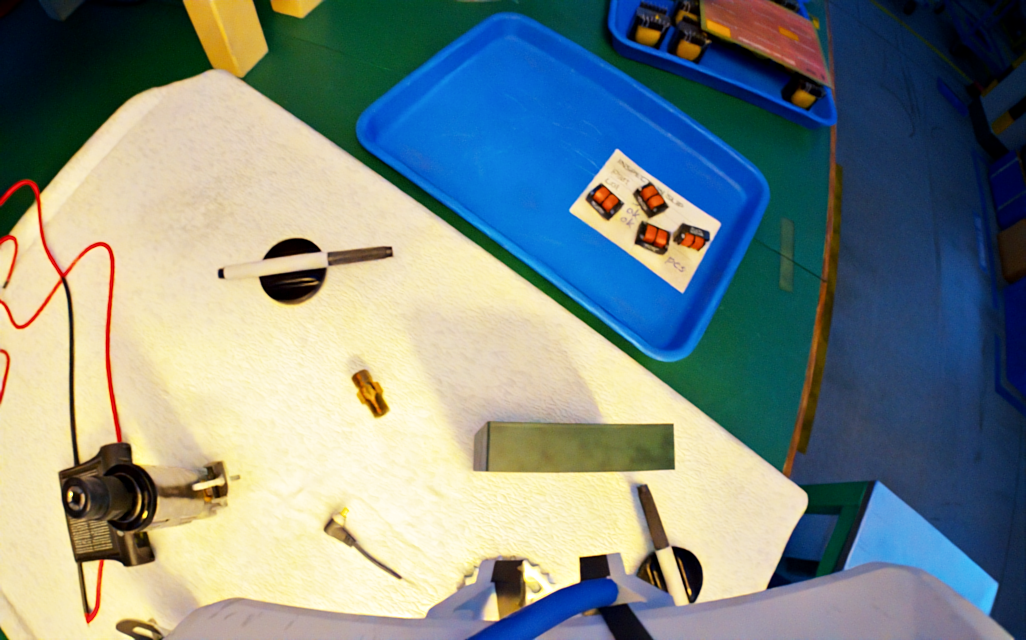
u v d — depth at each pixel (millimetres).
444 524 303
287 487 299
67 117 420
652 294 409
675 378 388
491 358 345
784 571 822
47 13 469
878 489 406
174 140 382
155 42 467
